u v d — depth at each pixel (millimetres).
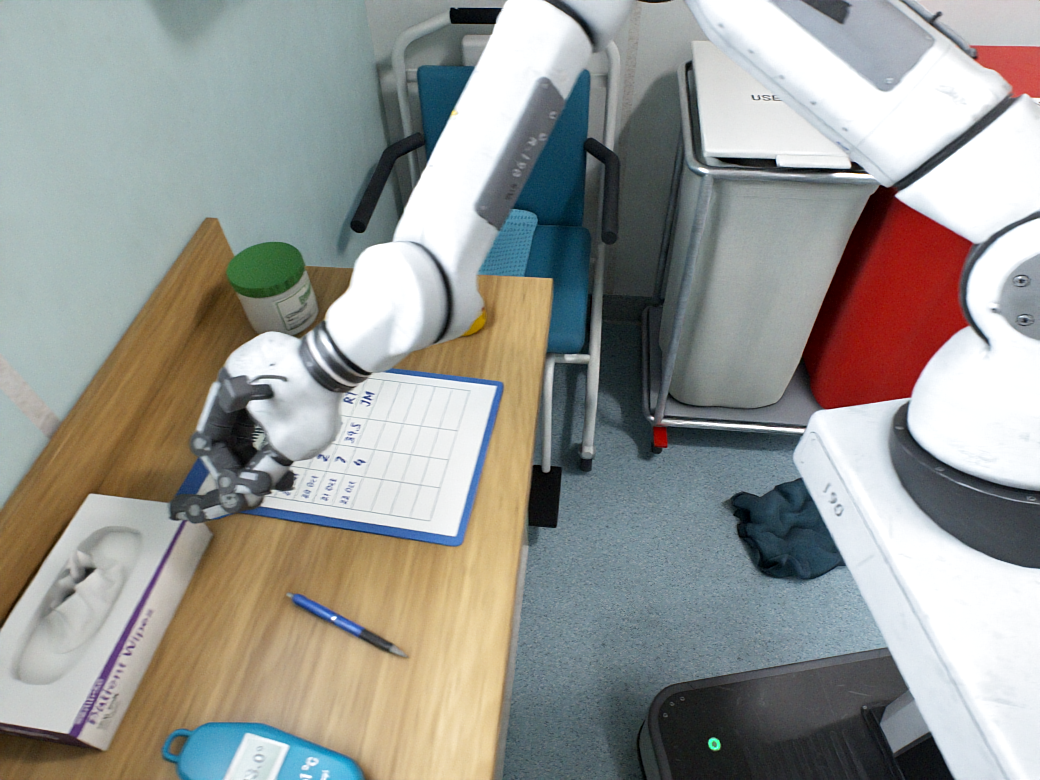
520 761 1366
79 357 746
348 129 1493
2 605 638
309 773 545
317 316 932
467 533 706
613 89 1538
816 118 511
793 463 1816
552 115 517
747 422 1911
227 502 574
